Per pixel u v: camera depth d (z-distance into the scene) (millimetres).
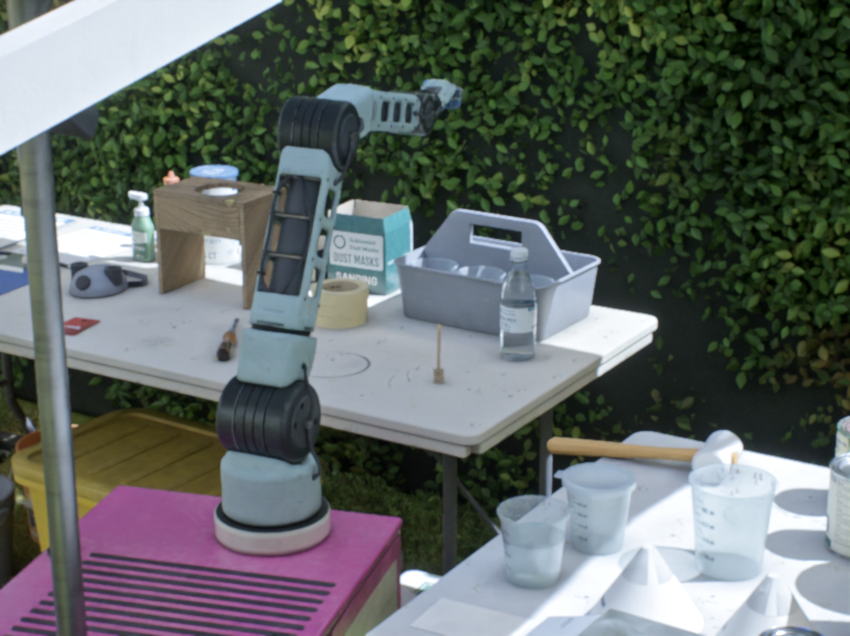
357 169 4274
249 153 4425
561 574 2405
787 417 3837
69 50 431
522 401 3051
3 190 4848
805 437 3826
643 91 3756
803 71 3557
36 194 2094
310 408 2726
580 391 4102
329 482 4398
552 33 3890
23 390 5130
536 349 3318
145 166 4589
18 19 2030
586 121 3875
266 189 3602
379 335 3403
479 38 3959
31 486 3645
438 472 4373
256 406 2703
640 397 4021
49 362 2161
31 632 2499
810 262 3710
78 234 4136
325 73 4199
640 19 3748
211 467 3645
